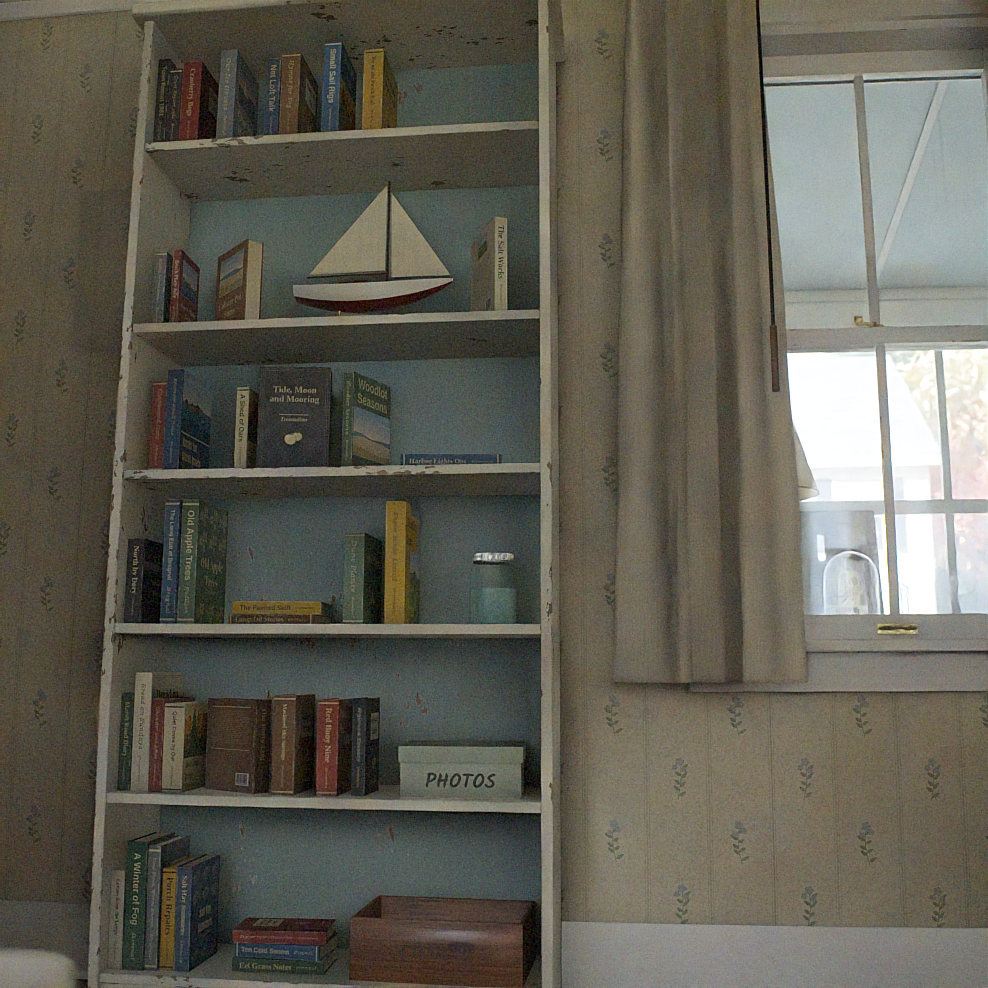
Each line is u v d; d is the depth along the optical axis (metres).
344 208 2.607
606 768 2.344
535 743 2.357
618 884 2.303
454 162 2.447
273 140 2.355
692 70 2.453
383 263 2.421
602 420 2.467
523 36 2.504
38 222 2.709
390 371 2.529
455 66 2.632
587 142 2.578
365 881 2.350
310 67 2.635
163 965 2.137
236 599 2.483
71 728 2.490
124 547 2.271
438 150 2.390
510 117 2.597
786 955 2.230
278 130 2.392
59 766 2.479
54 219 2.705
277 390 2.337
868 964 2.209
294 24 2.455
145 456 2.381
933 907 2.225
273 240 2.615
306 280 2.588
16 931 2.416
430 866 2.340
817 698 2.318
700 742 2.331
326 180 2.538
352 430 2.255
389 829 2.363
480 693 2.388
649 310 2.357
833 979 2.212
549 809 2.063
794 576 2.240
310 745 2.286
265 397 2.332
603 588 2.406
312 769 2.297
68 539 2.565
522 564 2.423
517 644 2.396
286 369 2.346
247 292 2.347
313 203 2.618
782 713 2.321
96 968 2.109
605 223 2.541
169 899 2.156
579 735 2.362
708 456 2.302
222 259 2.450
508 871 2.321
